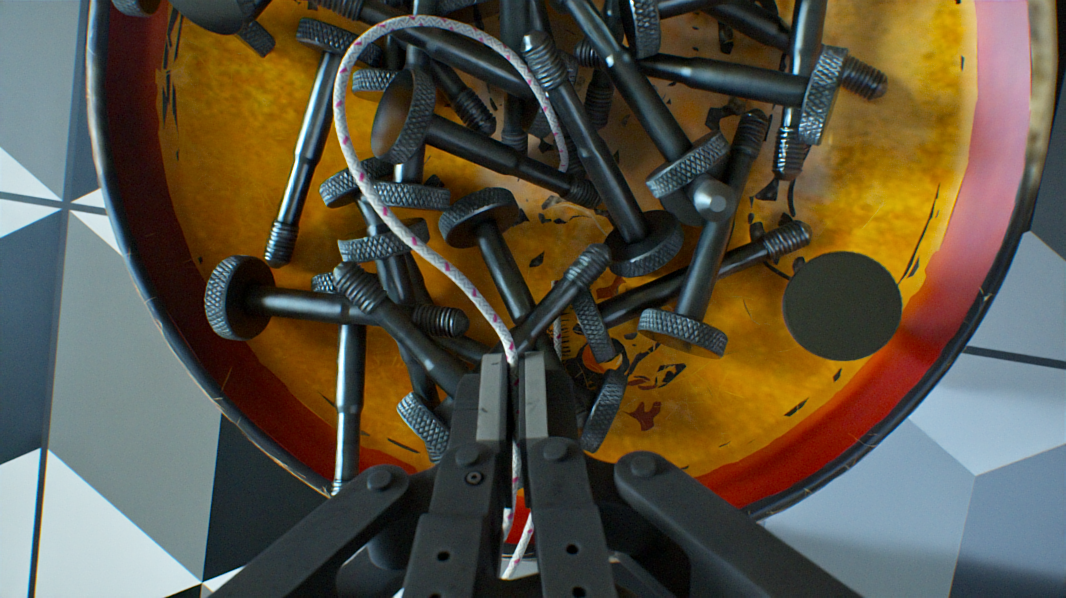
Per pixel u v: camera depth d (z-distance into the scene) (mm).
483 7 241
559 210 265
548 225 265
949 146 231
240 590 132
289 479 299
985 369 272
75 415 304
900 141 237
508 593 130
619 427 253
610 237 253
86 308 300
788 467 233
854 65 231
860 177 241
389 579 156
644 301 241
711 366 251
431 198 226
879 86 230
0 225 300
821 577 127
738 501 233
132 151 242
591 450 235
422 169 234
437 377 214
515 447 197
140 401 301
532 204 266
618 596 128
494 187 243
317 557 138
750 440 243
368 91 239
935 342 224
